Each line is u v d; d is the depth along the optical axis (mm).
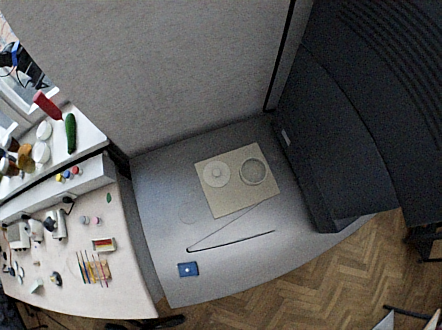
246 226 632
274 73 485
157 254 596
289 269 565
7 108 389
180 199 671
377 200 285
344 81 293
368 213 319
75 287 495
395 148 217
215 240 616
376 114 242
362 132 293
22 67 266
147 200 670
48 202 580
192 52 411
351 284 1112
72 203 640
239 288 548
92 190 658
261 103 744
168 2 262
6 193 484
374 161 278
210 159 693
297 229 619
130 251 581
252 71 547
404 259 1089
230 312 1115
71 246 568
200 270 576
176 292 543
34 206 549
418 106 144
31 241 549
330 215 494
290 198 663
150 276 651
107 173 614
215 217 617
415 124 160
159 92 500
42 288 453
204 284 556
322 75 351
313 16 277
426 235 812
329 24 251
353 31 206
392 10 105
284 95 557
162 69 427
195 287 552
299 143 572
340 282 1137
